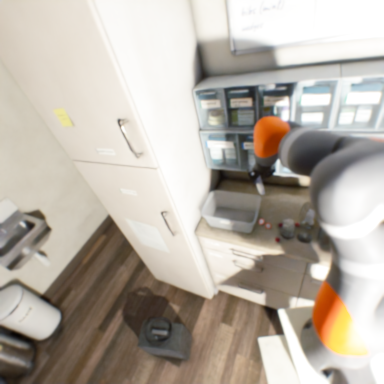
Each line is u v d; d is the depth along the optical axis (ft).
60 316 6.664
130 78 2.253
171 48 2.796
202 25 3.176
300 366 2.694
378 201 1.357
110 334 6.031
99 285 7.241
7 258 5.038
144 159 2.854
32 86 2.771
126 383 5.132
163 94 2.782
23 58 2.488
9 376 5.548
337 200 1.387
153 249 4.969
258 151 2.731
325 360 2.415
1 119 5.524
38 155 6.439
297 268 3.674
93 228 8.593
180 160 3.384
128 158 2.983
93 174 3.710
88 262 8.047
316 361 2.553
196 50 3.362
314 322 2.002
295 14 2.645
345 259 1.639
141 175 3.134
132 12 2.150
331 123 2.870
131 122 2.487
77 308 6.821
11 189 5.936
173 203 3.383
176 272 5.413
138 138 2.624
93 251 8.377
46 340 6.307
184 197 3.662
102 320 6.367
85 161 3.546
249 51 3.118
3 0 2.041
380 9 2.296
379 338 1.683
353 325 1.699
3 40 2.418
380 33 2.426
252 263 4.183
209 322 5.684
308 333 2.726
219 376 4.835
